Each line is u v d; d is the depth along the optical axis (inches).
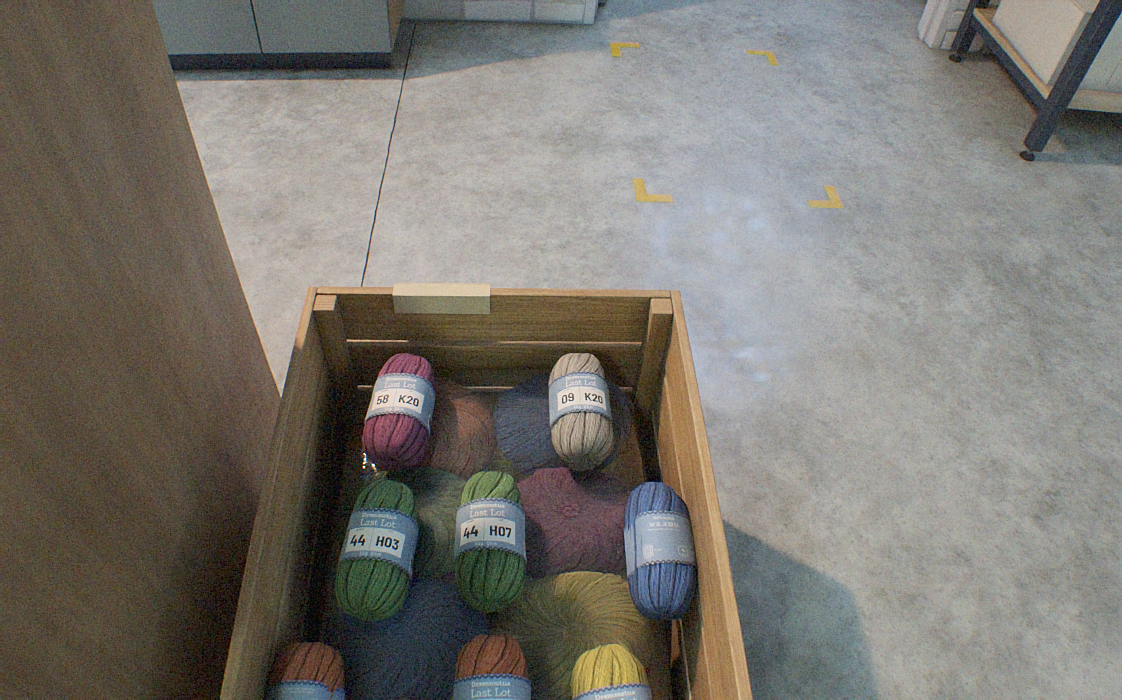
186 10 67.95
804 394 52.95
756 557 44.65
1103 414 53.41
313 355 33.82
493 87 75.86
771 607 42.62
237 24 69.48
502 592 28.20
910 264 62.74
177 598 27.25
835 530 46.10
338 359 36.22
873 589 43.62
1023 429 52.07
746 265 61.15
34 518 18.49
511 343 37.74
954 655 41.10
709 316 57.21
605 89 76.93
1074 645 41.68
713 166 69.54
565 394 33.91
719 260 61.31
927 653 41.13
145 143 24.73
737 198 66.71
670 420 35.42
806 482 48.27
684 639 31.64
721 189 67.38
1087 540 46.37
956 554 45.36
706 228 63.76
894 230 65.52
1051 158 75.66
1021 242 65.95
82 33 20.38
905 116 78.28
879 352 56.00
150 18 24.53
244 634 24.01
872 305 59.20
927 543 45.78
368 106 72.46
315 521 33.87
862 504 47.41
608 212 64.23
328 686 25.78
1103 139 79.33
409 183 65.10
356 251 59.27
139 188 24.44
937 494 48.17
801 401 52.54
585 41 83.31
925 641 41.60
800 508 47.00
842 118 76.84
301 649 26.24
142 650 24.21
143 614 24.43
